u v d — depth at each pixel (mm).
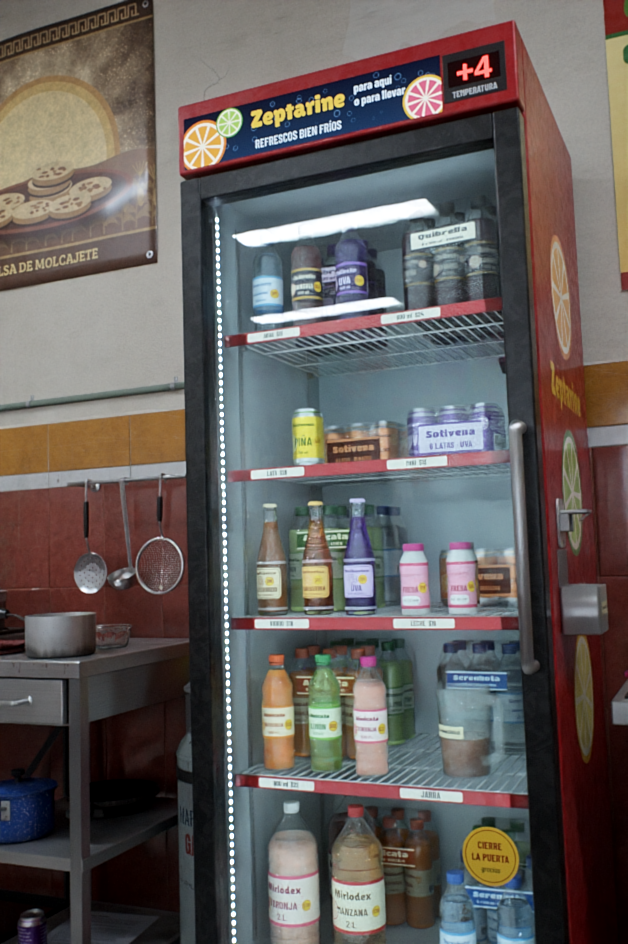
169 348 2731
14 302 2982
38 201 2966
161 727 2641
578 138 2290
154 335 2755
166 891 2597
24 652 2301
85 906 2028
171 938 2332
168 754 2625
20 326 2965
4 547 2918
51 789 2228
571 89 2306
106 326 2828
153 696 2337
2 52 3074
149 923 2432
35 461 2892
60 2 2994
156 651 2317
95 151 2885
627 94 2243
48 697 2073
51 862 2058
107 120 2872
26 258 2966
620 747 2143
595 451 2213
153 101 2809
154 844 2623
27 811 2174
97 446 2800
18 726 2845
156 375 2742
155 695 2346
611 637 2168
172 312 2735
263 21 2680
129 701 2244
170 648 2375
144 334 2770
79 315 2873
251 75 2684
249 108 1849
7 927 2808
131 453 2749
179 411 2692
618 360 2210
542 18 2348
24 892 2719
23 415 2934
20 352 2957
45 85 2987
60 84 2963
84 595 2781
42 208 2958
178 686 2445
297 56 2627
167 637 2654
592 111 2281
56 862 2053
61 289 2909
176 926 2408
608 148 2259
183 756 2233
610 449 2199
